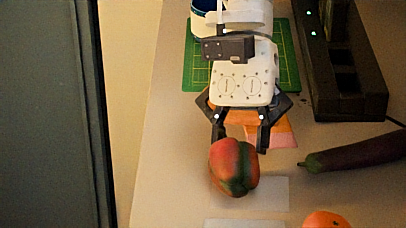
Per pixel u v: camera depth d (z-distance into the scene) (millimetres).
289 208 1030
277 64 1075
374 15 1553
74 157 2098
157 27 1837
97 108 1980
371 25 1514
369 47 1307
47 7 1834
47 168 2123
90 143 2042
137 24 1834
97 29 1912
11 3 1830
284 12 1568
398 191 1060
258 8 1060
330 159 1067
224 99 1066
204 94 1095
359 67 1247
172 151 1146
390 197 1049
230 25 1040
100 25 1838
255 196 1053
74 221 2237
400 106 1252
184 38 1469
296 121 1215
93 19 1896
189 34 1476
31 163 2114
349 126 1202
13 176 2142
